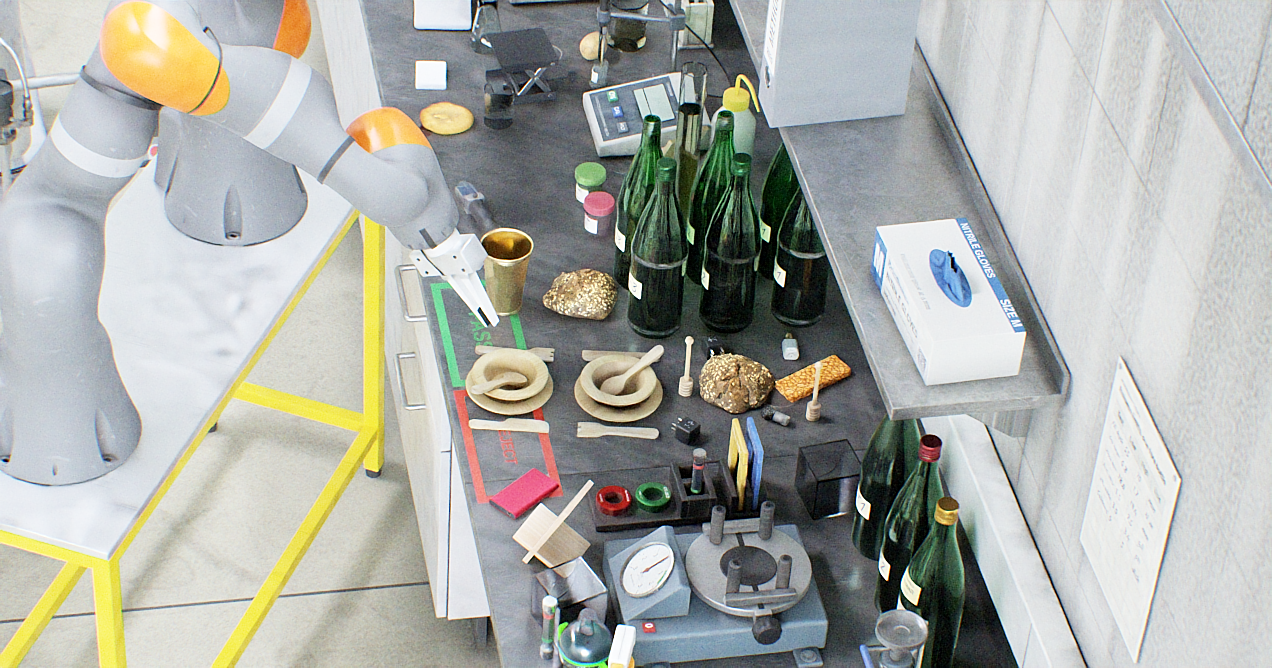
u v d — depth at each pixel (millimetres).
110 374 4460
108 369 4450
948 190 4096
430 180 4213
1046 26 3757
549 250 4741
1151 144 3423
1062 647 3804
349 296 6032
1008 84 3927
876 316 3873
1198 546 3375
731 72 5160
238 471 5609
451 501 5019
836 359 4555
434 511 5099
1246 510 3225
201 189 4913
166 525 5484
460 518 5049
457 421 4410
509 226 4783
